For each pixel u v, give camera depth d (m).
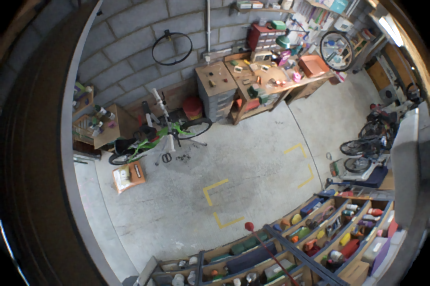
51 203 0.111
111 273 0.120
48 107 0.147
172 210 2.062
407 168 0.080
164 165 2.219
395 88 1.875
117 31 0.722
